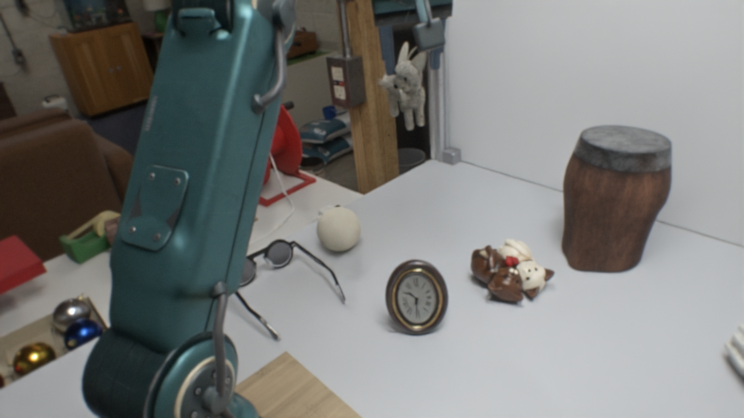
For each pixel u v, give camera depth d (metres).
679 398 0.510
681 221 0.758
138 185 0.293
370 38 1.126
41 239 1.951
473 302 0.663
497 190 0.918
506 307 0.649
